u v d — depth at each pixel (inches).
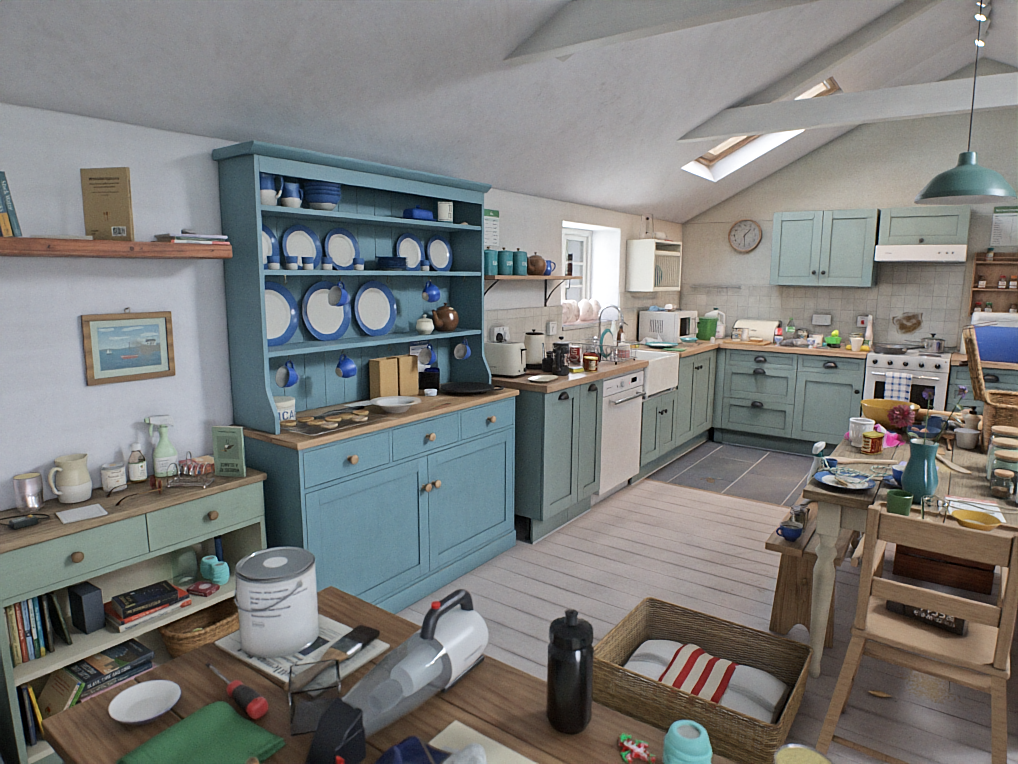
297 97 92.93
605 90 124.56
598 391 152.03
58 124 77.90
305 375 110.80
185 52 76.86
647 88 130.01
